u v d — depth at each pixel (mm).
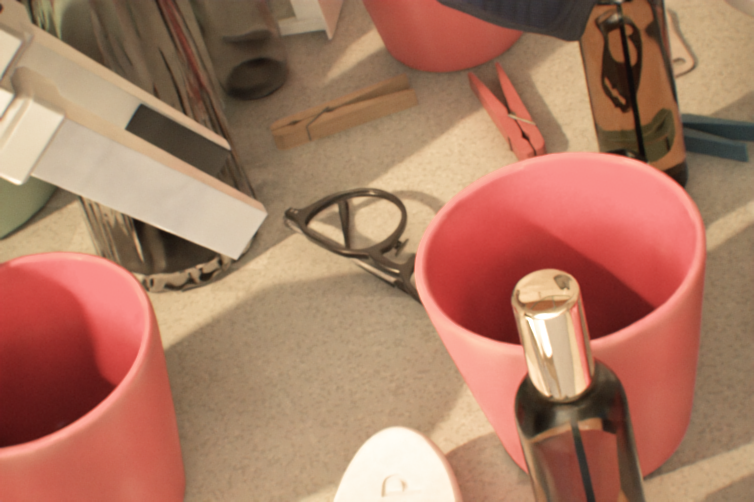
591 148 859
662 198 690
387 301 814
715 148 832
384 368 783
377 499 696
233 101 949
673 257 699
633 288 733
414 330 796
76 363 764
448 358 779
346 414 769
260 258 854
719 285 776
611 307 746
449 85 919
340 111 907
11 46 457
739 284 774
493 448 737
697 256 653
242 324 823
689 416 714
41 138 462
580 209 720
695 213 669
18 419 766
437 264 694
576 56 913
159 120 533
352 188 876
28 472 666
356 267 835
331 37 968
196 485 758
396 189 869
